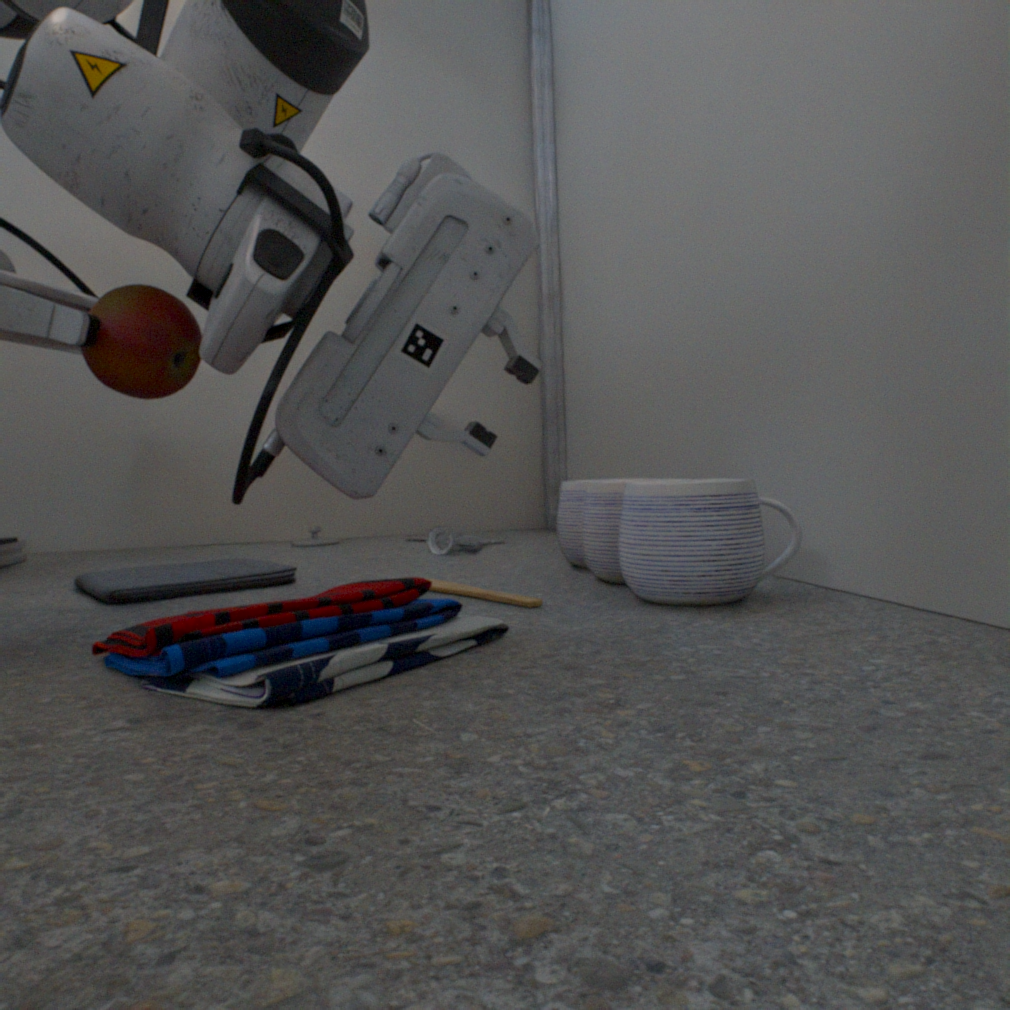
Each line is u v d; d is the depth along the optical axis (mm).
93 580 634
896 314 464
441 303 441
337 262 394
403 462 1188
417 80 1173
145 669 344
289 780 230
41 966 140
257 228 369
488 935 148
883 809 195
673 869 171
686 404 768
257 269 354
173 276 1112
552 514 1197
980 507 407
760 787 213
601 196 990
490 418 1213
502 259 450
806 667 337
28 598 632
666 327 807
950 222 417
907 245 451
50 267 1078
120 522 1109
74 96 353
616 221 940
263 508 1149
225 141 383
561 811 203
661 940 144
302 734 272
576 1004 127
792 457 585
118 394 1102
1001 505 393
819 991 127
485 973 137
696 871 169
